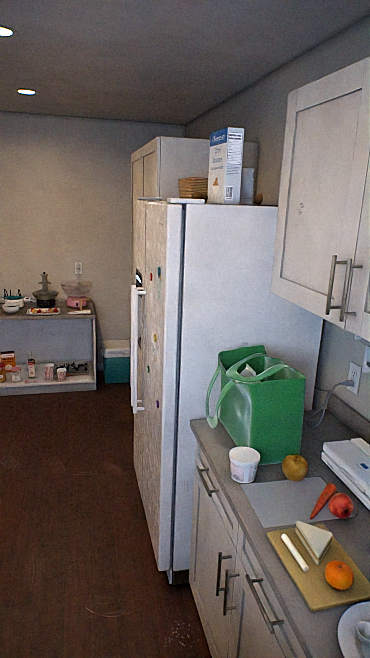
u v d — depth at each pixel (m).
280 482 1.442
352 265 1.178
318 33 1.837
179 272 1.719
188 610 2.034
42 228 4.248
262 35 1.883
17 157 4.033
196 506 1.886
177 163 2.552
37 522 2.540
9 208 4.135
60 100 3.364
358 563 1.130
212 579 1.712
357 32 1.706
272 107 2.441
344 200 1.269
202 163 2.583
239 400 1.662
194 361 1.835
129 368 4.447
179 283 1.733
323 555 1.121
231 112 3.062
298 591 1.042
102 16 1.746
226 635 1.536
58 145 4.082
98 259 4.446
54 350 4.574
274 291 1.715
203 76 2.551
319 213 1.400
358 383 1.759
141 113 3.768
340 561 1.058
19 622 1.947
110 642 1.875
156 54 2.188
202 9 1.646
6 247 4.222
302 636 0.935
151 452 2.185
